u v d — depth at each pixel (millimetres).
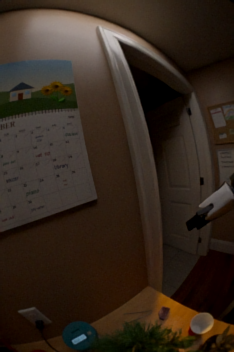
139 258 426
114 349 103
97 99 308
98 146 319
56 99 238
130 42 369
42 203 239
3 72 131
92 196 309
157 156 1548
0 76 130
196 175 1152
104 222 336
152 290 438
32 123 214
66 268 270
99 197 325
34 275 218
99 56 295
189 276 1021
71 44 224
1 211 184
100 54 296
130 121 353
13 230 202
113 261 357
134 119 369
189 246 1383
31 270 216
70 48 227
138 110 384
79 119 279
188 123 1049
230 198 201
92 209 314
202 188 1158
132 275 411
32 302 198
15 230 204
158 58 518
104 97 321
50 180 249
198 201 1193
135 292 433
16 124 192
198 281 897
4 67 126
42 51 178
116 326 279
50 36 168
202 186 1154
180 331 108
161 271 520
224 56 399
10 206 197
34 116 214
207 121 1021
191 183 1228
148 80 1175
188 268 1144
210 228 1140
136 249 413
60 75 230
